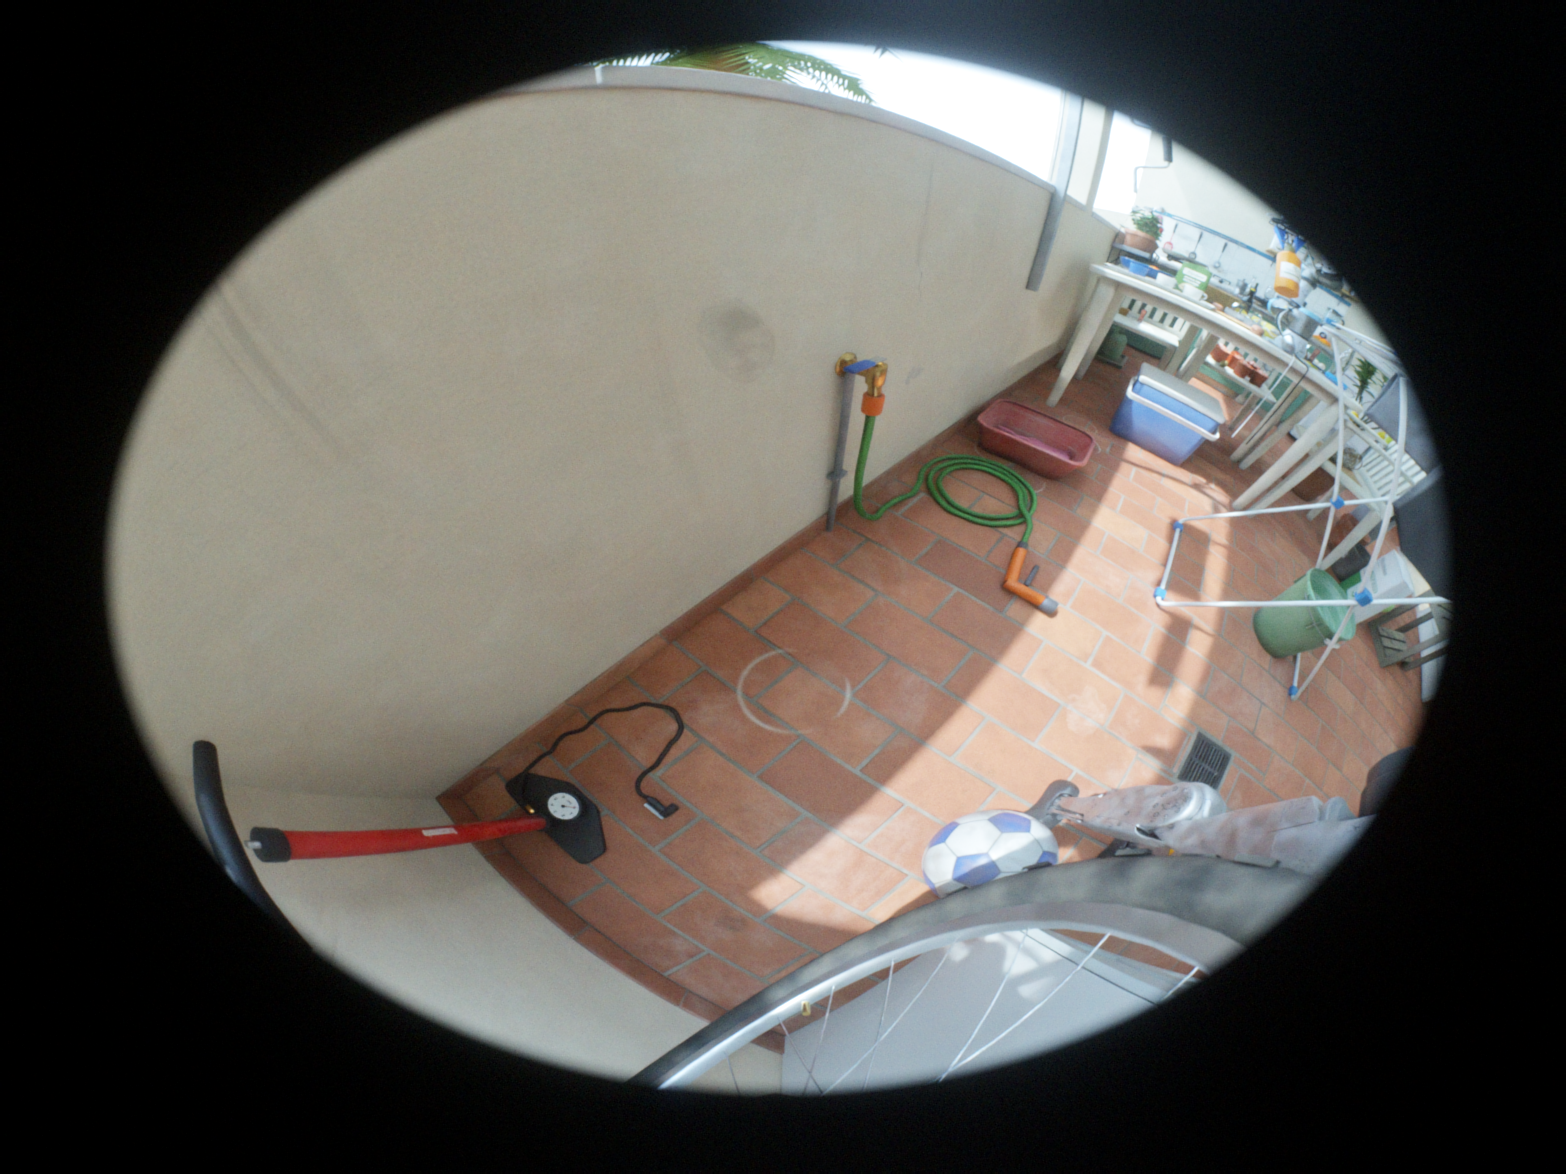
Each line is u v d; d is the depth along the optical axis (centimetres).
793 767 69.0
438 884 33.9
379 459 23.0
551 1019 17.4
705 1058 12.3
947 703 75.5
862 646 83.6
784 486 73.6
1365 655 64.4
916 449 110.2
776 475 69.0
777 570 95.2
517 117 7.7
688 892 53.4
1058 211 54.1
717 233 27.3
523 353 26.1
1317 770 47.4
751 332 41.2
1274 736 58.5
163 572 10.3
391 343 17.6
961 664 80.5
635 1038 19.4
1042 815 55.9
